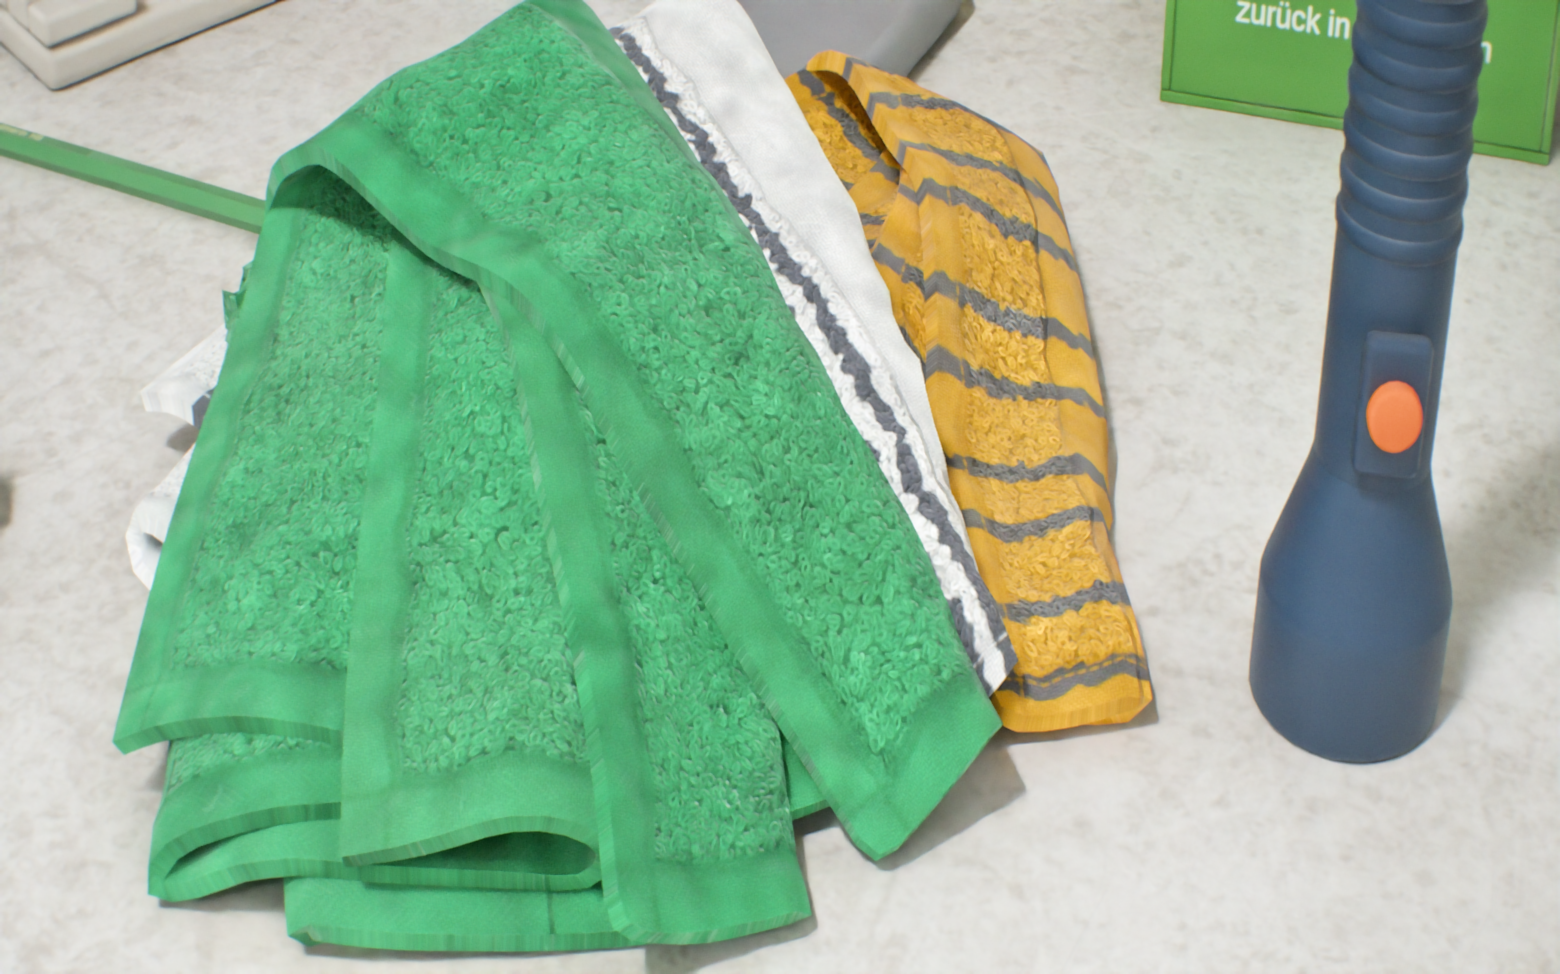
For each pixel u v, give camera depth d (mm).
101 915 446
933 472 496
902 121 590
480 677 446
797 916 444
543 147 500
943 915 453
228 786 445
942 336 545
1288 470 565
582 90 508
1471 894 457
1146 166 676
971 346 551
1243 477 562
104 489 550
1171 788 480
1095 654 494
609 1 750
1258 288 627
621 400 470
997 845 467
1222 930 450
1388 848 467
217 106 696
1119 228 649
